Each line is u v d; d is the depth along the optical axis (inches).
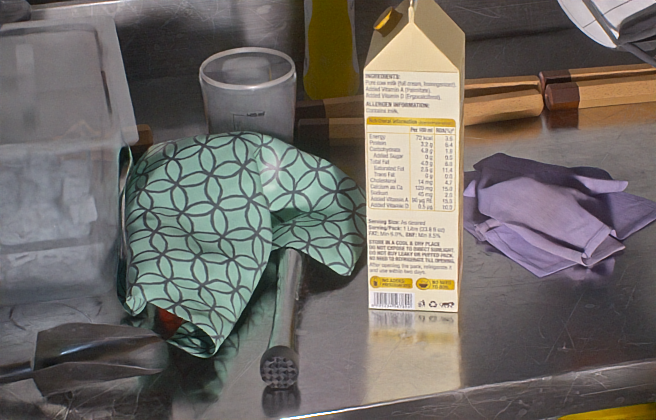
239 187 55.89
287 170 58.01
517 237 57.90
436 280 53.67
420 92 50.66
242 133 56.96
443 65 50.27
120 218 55.69
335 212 57.88
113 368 49.64
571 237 56.94
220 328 51.82
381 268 53.71
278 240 56.34
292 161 58.04
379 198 52.53
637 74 67.67
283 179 58.06
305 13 67.02
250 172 56.16
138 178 56.82
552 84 66.69
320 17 65.81
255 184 56.04
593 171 61.02
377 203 52.62
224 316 52.38
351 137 64.10
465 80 67.25
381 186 52.32
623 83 66.63
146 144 64.20
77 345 51.57
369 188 52.41
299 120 64.56
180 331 53.05
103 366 49.57
